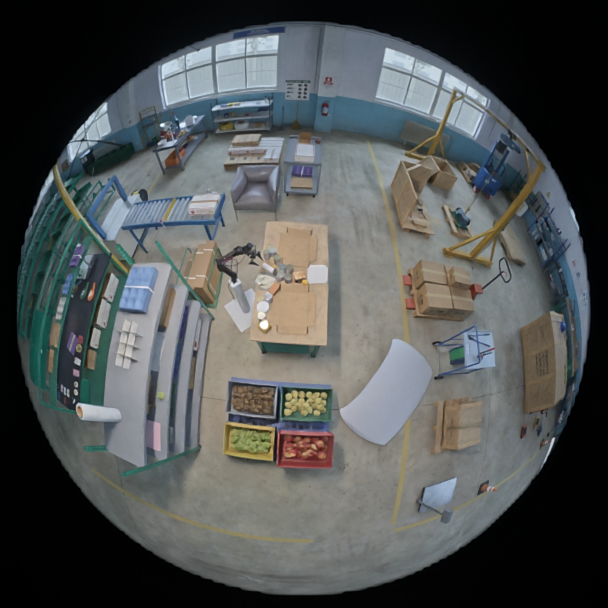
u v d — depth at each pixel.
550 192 2.970
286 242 2.767
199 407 2.617
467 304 3.024
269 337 2.348
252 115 4.684
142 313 1.697
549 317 2.413
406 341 3.211
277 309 2.448
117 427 1.313
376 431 2.666
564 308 3.316
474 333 2.538
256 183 3.569
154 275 1.750
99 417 1.067
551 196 3.002
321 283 2.593
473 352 2.442
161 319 2.025
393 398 2.790
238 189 3.308
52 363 1.424
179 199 3.089
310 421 2.644
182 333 2.478
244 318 3.209
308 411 2.610
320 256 2.721
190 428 2.480
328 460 2.239
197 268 2.937
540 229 4.035
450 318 3.294
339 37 2.063
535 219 4.411
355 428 2.689
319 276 2.535
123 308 1.612
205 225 2.977
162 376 1.916
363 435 2.661
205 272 2.819
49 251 2.564
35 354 1.826
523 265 3.984
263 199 3.452
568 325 3.045
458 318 3.269
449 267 3.245
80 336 2.064
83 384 2.021
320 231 2.860
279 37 2.270
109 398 1.396
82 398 1.934
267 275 2.596
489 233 3.067
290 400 2.715
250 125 5.113
